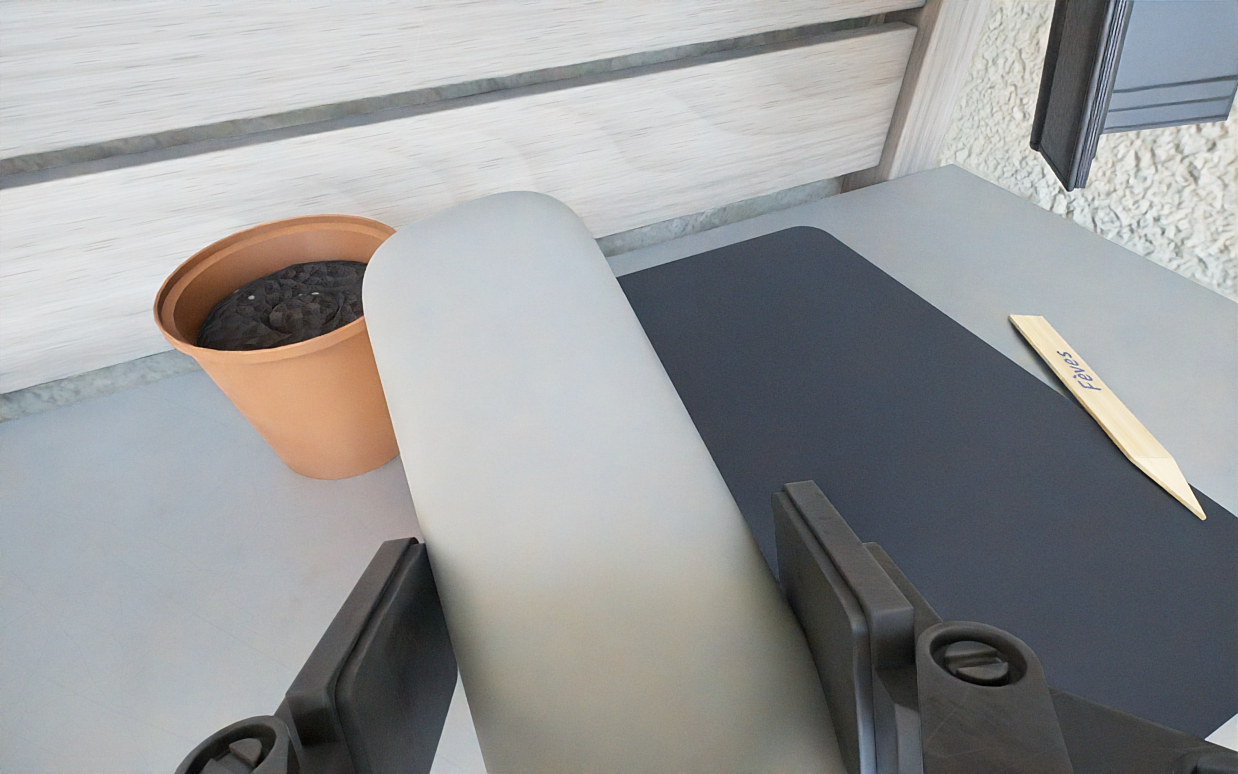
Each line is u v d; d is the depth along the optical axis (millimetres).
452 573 107
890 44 404
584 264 136
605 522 105
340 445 251
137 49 245
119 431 289
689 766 89
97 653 214
